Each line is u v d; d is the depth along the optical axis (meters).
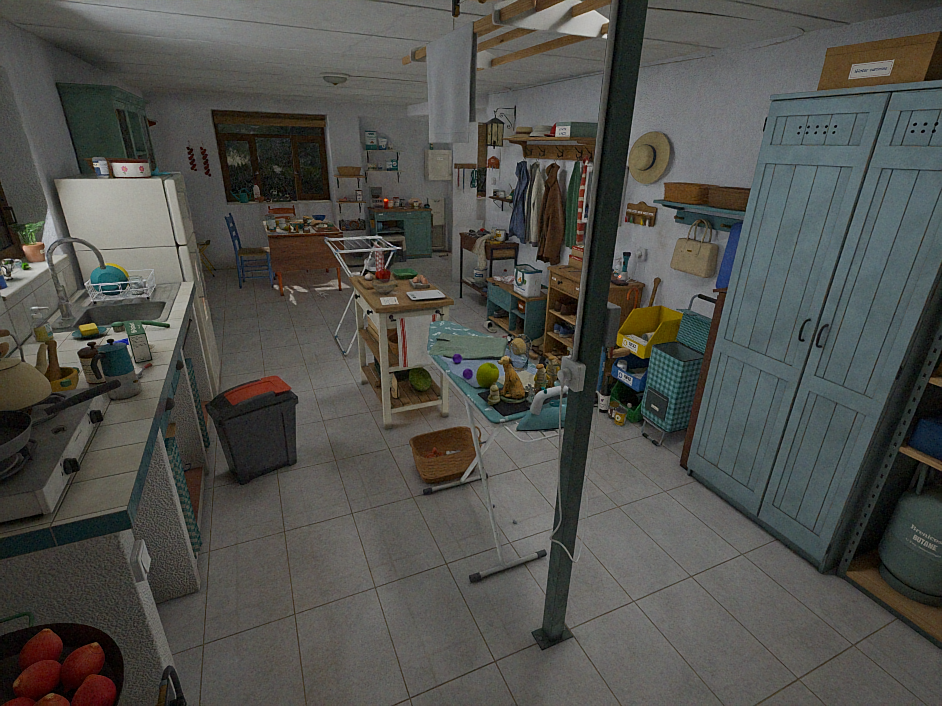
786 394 2.232
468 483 2.773
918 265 1.726
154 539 1.904
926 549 1.943
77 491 1.272
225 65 3.930
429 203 8.432
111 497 1.254
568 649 1.866
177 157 6.573
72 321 2.437
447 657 1.826
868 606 2.074
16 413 1.280
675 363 2.914
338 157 7.389
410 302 3.036
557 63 3.473
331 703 1.667
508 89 5.047
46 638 1.027
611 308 1.373
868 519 2.069
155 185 2.965
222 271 7.147
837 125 1.895
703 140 3.029
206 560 2.223
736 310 2.412
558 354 4.329
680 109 3.151
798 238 2.091
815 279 2.050
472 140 8.136
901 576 2.038
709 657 1.849
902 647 1.904
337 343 4.672
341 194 7.598
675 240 3.338
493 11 1.291
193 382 2.699
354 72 4.148
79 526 1.181
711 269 3.020
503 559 2.203
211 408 2.613
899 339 1.804
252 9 2.245
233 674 1.751
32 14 2.439
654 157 3.303
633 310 3.408
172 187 3.004
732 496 2.583
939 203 1.650
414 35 2.698
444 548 2.321
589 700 1.695
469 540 2.372
